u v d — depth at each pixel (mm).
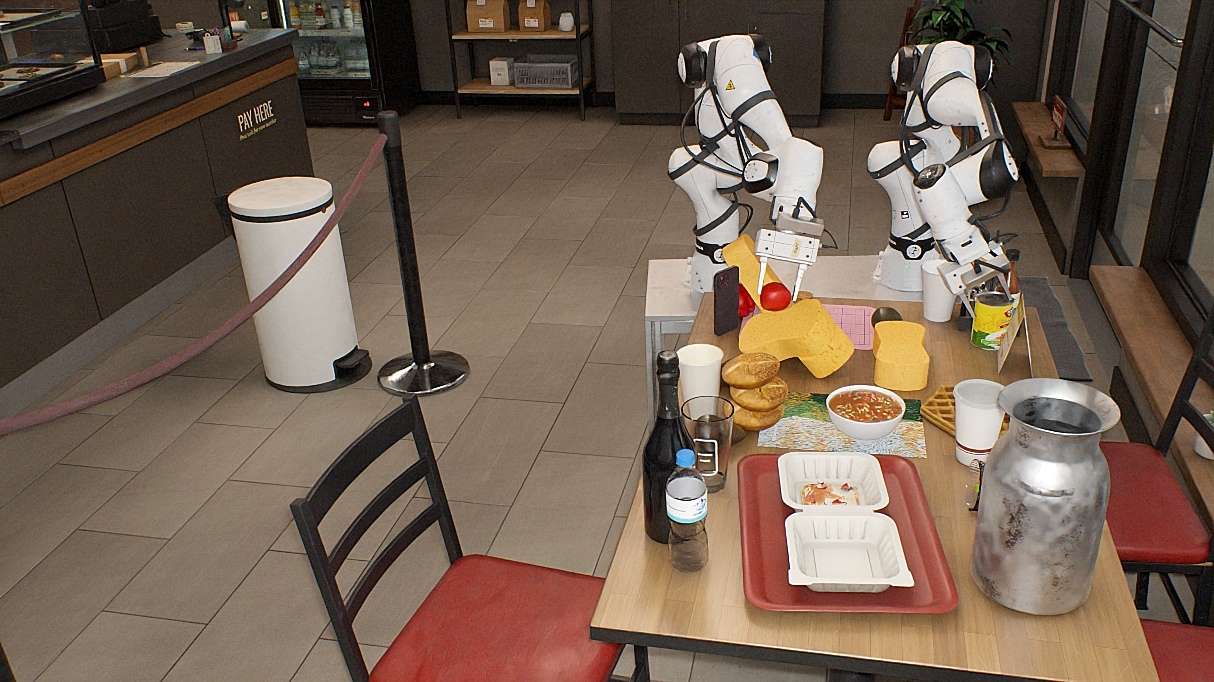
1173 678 1727
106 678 2495
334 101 6982
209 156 4696
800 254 2139
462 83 7483
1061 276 4365
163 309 4452
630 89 6681
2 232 3567
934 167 2080
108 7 4858
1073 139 4435
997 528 1453
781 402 1918
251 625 2642
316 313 3646
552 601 1966
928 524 1641
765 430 1951
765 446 1902
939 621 1474
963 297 2175
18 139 3565
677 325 2720
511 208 5453
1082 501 1384
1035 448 1390
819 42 6305
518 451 3324
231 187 4877
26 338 3700
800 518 1631
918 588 1535
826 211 5203
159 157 4356
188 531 3016
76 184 3896
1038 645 1424
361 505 3094
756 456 1837
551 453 3306
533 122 7022
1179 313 2914
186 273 4594
